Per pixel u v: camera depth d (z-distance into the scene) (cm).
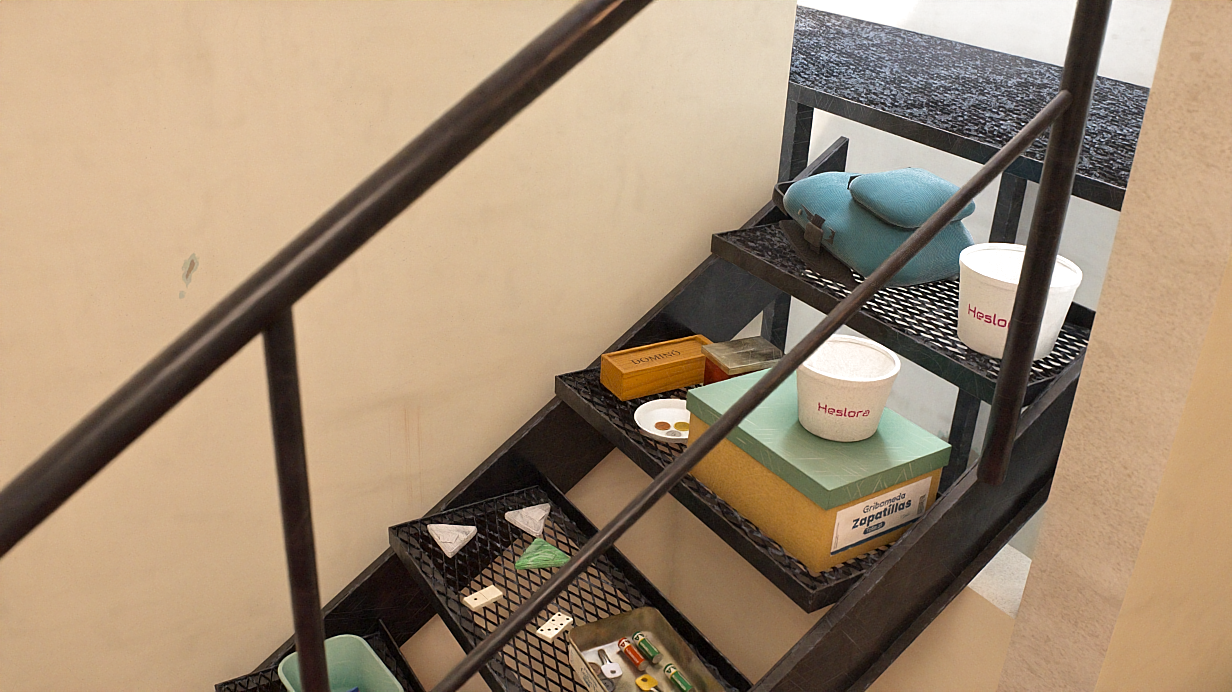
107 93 117.5
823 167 172.7
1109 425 112.8
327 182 135.2
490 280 153.7
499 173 147.7
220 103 124.4
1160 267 104.4
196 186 126.7
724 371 144.9
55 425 128.6
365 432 152.5
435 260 147.7
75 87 115.5
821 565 119.1
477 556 166.0
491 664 130.4
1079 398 115.5
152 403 64.3
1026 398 123.9
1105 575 116.7
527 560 147.1
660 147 160.3
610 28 71.1
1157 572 117.3
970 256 133.5
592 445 169.7
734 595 182.2
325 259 66.6
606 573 147.8
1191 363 103.4
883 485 119.1
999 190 226.9
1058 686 125.2
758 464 124.2
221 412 139.6
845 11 264.1
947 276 144.6
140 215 124.5
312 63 128.3
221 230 130.4
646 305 170.9
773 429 125.2
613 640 134.5
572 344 166.1
